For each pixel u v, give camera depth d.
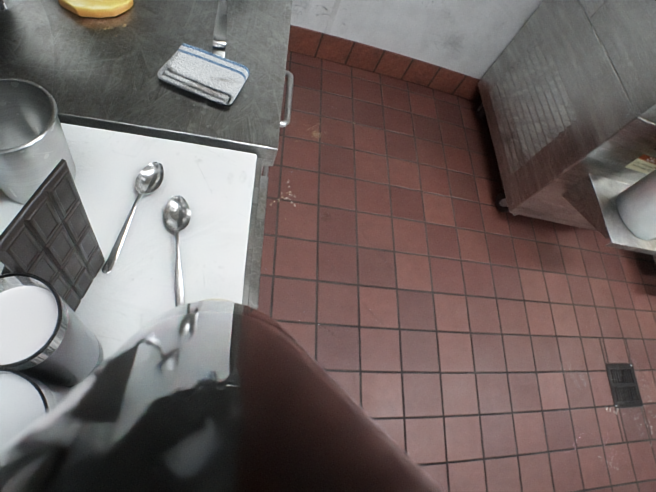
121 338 0.362
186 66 0.494
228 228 0.445
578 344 1.723
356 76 1.990
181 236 0.424
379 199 1.699
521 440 1.435
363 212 1.645
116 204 0.415
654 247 1.399
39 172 0.345
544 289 1.792
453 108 2.131
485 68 2.012
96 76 0.471
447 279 1.637
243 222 0.454
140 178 0.430
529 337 1.649
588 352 1.723
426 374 1.431
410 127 1.952
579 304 1.829
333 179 1.667
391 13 1.734
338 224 1.582
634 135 1.245
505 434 1.425
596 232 2.102
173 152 0.463
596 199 1.421
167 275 0.402
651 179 1.294
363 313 1.456
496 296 1.684
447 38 1.851
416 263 1.621
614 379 1.706
